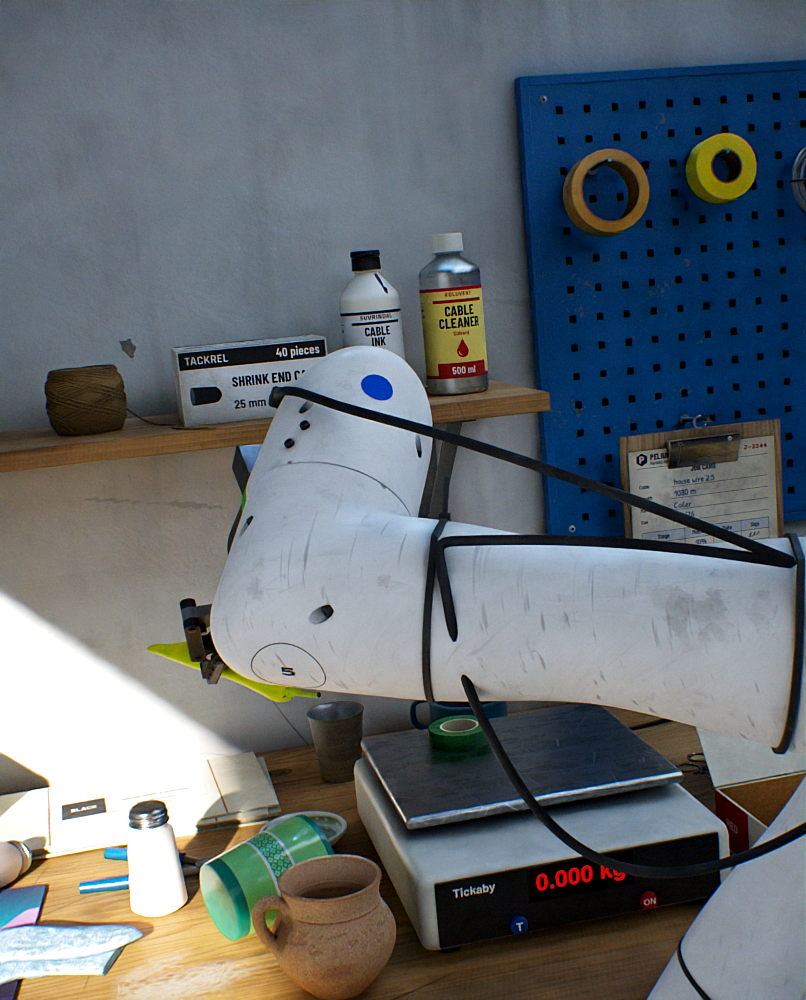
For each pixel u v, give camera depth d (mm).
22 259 1610
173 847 1330
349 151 1675
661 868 754
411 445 816
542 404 1531
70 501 1666
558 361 1757
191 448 1451
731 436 1759
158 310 1654
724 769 1389
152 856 1314
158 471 1684
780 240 1821
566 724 1459
